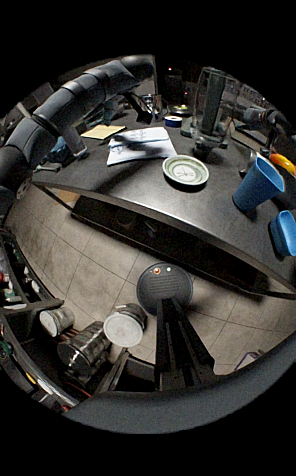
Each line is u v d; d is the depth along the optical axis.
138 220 0.906
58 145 0.192
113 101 0.096
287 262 0.123
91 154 0.262
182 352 0.184
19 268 1.033
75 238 1.199
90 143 0.290
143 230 0.881
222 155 0.206
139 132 0.242
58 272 1.134
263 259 0.140
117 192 0.205
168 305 0.579
